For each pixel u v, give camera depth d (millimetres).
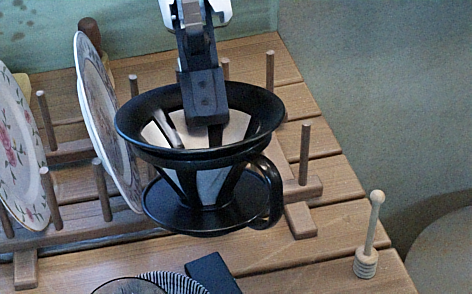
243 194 460
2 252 658
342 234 640
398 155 1116
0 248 654
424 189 1177
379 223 644
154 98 490
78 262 657
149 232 675
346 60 984
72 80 893
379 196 542
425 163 1137
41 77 907
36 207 653
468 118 1086
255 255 635
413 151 1115
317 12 928
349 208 664
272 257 631
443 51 996
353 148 1093
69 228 656
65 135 808
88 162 767
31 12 858
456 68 1019
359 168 1123
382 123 1068
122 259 653
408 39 975
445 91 1044
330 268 611
